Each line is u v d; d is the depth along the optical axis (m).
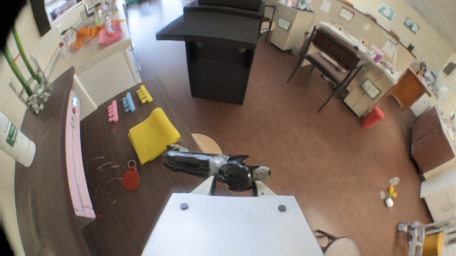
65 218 0.082
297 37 2.086
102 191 0.257
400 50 1.616
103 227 0.217
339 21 2.246
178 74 1.535
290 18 1.735
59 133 0.127
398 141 1.852
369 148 1.576
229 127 1.320
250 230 0.083
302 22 1.825
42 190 0.075
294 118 1.526
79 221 0.115
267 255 0.066
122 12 0.530
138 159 0.325
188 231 0.076
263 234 0.081
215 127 1.292
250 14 0.704
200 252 0.064
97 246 0.185
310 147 1.388
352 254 0.557
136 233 0.241
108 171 0.286
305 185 1.189
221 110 1.393
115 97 0.394
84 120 0.324
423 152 1.444
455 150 0.924
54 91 0.153
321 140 1.459
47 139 0.111
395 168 1.532
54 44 0.219
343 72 1.435
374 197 1.249
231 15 0.699
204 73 1.117
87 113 0.330
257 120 1.417
